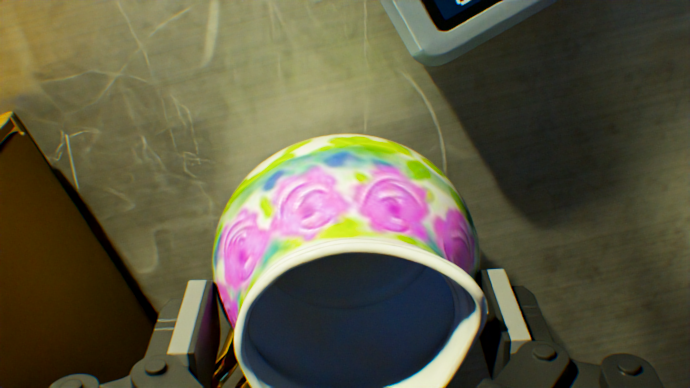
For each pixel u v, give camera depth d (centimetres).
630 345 30.0
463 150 25.8
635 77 24.8
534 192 26.6
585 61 24.5
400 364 24.7
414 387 22.0
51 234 23.3
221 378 23.6
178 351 19.5
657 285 28.7
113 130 24.9
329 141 22.2
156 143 25.2
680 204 27.1
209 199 26.2
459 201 22.5
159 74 24.1
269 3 23.2
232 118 24.9
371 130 25.3
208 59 23.9
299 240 19.9
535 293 28.6
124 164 25.5
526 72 24.5
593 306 29.0
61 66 23.8
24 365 19.8
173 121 24.8
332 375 24.7
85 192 25.9
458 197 22.6
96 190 25.9
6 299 20.1
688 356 30.4
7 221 21.4
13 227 21.6
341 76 24.4
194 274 27.6
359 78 24.4
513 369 18.3
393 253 19.0
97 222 26.5
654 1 23.6
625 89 25.0
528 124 25.4
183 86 24.3
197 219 26.6
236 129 25.1
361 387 23.5
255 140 25.3
